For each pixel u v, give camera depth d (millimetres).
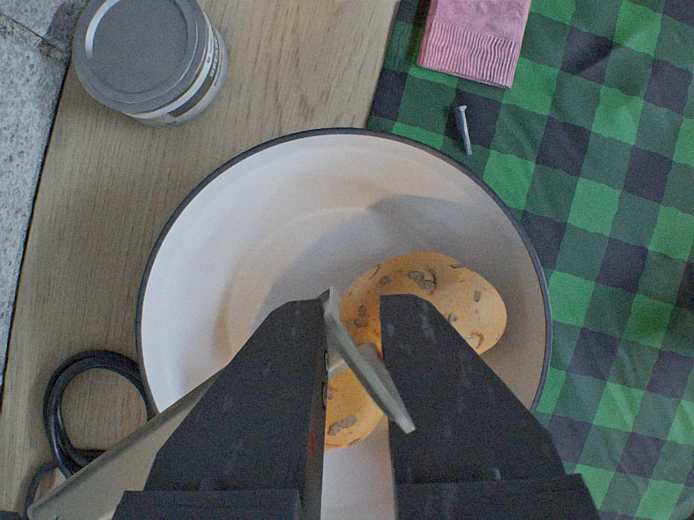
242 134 312
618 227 314
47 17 271
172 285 281
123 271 319
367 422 243
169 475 97
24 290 320
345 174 286
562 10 304
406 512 80
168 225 257
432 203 287
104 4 256
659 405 322
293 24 307
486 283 257
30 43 269
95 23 259
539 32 305
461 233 289
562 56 306
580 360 320
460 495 82
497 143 311
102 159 313
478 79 305
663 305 317
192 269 287
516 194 312
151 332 271
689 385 321
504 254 278
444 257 260
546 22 304
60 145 313
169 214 316
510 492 82
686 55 306
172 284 280
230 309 308
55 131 312
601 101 308
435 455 97
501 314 259
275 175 280
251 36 307
